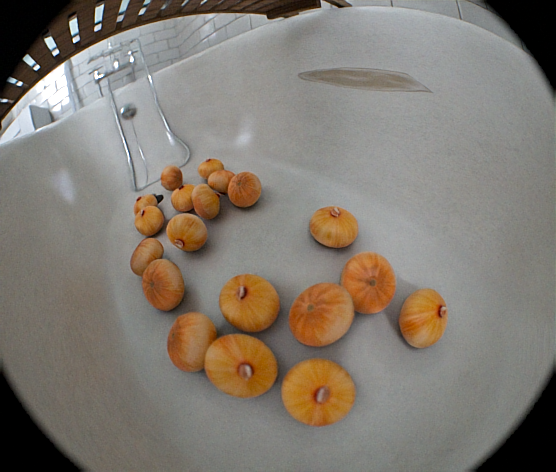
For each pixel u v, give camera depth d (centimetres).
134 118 57.6
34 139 14.7
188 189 44.5
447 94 17.0
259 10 21.0
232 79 49.0
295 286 29.6
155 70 67.5
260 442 13.5
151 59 61.3
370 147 34.5
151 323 26.2
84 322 17.5
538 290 7.8
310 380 15.4
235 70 45.9
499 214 16.9
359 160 37.7
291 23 26.4
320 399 13.2
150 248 30.4
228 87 52.1
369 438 11.9
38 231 15.3
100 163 50.6
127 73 56.9
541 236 8.3
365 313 22.9
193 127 69.3
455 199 24.4
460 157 20.8
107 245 39.9
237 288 23.5
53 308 12.3
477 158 18.0
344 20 19.7
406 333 18.1
